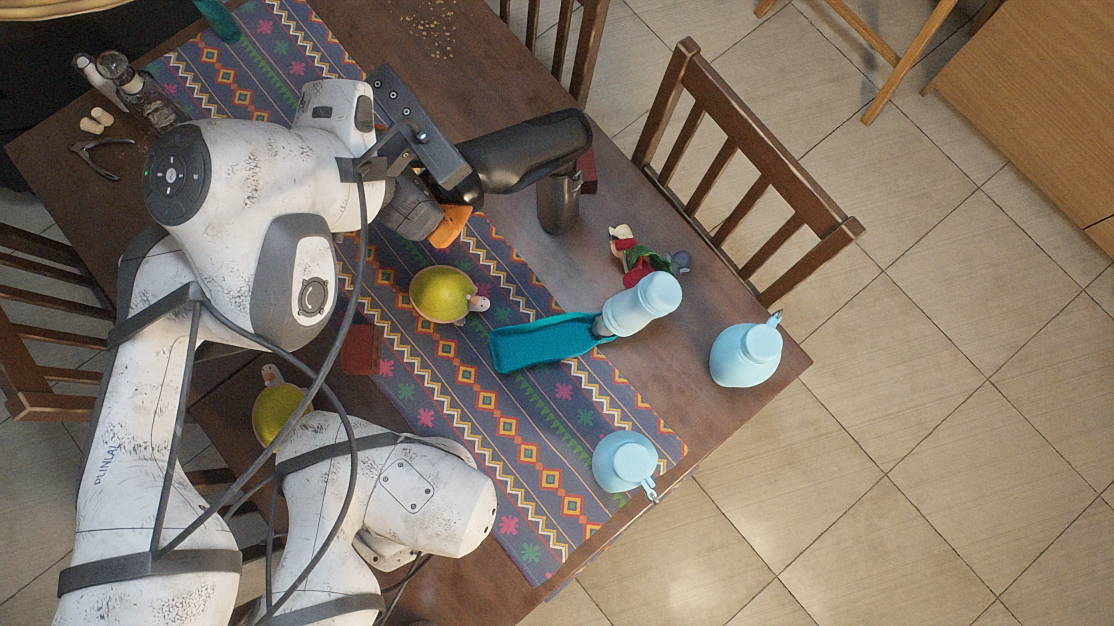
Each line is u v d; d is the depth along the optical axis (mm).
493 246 1225
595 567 1822
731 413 1168
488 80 1301
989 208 2061
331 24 1323
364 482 755
